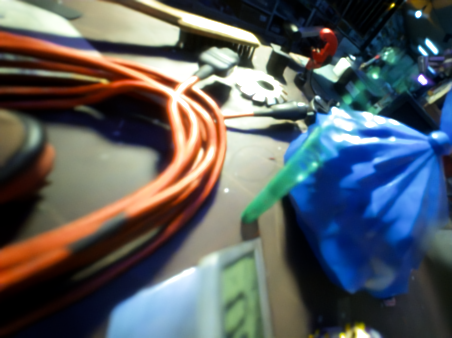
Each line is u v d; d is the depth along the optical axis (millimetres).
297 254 156
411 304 213
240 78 238
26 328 69
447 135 131
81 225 71
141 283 92
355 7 405
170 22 179
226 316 68
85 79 123
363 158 128
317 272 159
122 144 120
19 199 80
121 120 127
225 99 206
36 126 76
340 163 126
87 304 79
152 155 128
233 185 154
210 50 181
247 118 212
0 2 121
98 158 109
